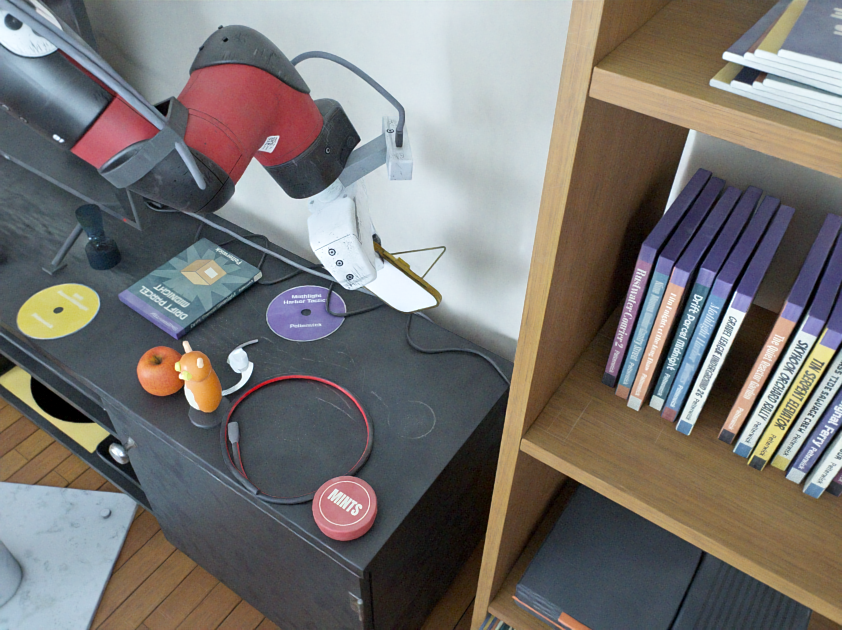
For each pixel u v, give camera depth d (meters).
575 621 0.819
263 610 1.182
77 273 1.152
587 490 0.940
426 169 0.984
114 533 1.387
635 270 0.594
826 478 0.589
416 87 0.912
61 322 1.073
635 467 0.628
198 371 0.879
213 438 0.933
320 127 0.750
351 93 0.982
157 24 1.136
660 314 0.590
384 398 0.985
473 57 0.837
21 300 1.106
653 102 0.396
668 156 0.673
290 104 0.711
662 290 0.583
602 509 0.921
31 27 0.523
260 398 0.981
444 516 1.024
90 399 1.233
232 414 0.961
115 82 0.558
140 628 1.272
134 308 1.089
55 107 0.560
